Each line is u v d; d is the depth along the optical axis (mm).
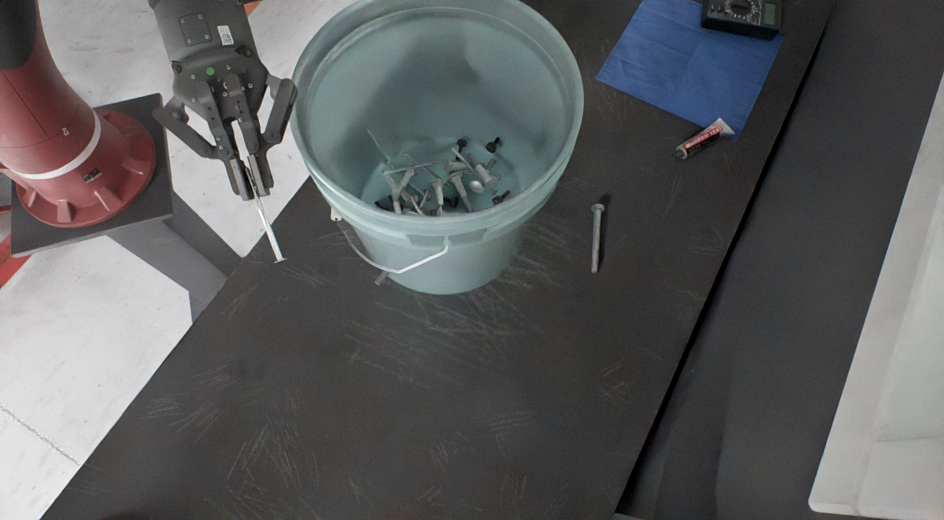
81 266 1759
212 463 686
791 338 497
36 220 806
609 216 812
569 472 679
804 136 795
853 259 463
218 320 756
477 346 740
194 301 1698
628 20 956
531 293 768
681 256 788
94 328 1681
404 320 754
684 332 745
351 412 708
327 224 810
